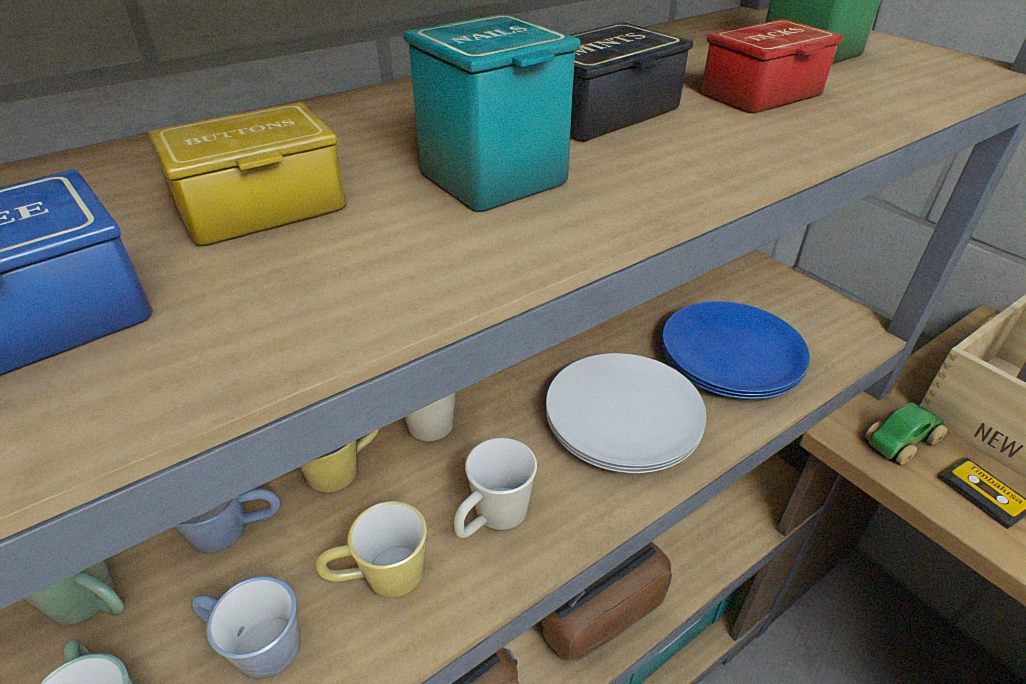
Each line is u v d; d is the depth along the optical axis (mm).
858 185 587
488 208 482
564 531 713
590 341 965
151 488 310
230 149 427
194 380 342
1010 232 1164
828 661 1513
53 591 586
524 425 835
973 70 740
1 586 291
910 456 926
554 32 461
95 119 576
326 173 460
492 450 717
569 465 784
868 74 729
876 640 1551
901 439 920
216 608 579
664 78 607
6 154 552
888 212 1331
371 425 377
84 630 628
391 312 388
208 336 370
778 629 1571
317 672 597
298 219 469
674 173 533
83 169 540
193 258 434
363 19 666
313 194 464
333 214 480
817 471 1063
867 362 929
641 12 878
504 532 712
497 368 418
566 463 787
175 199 446
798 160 553
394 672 597
